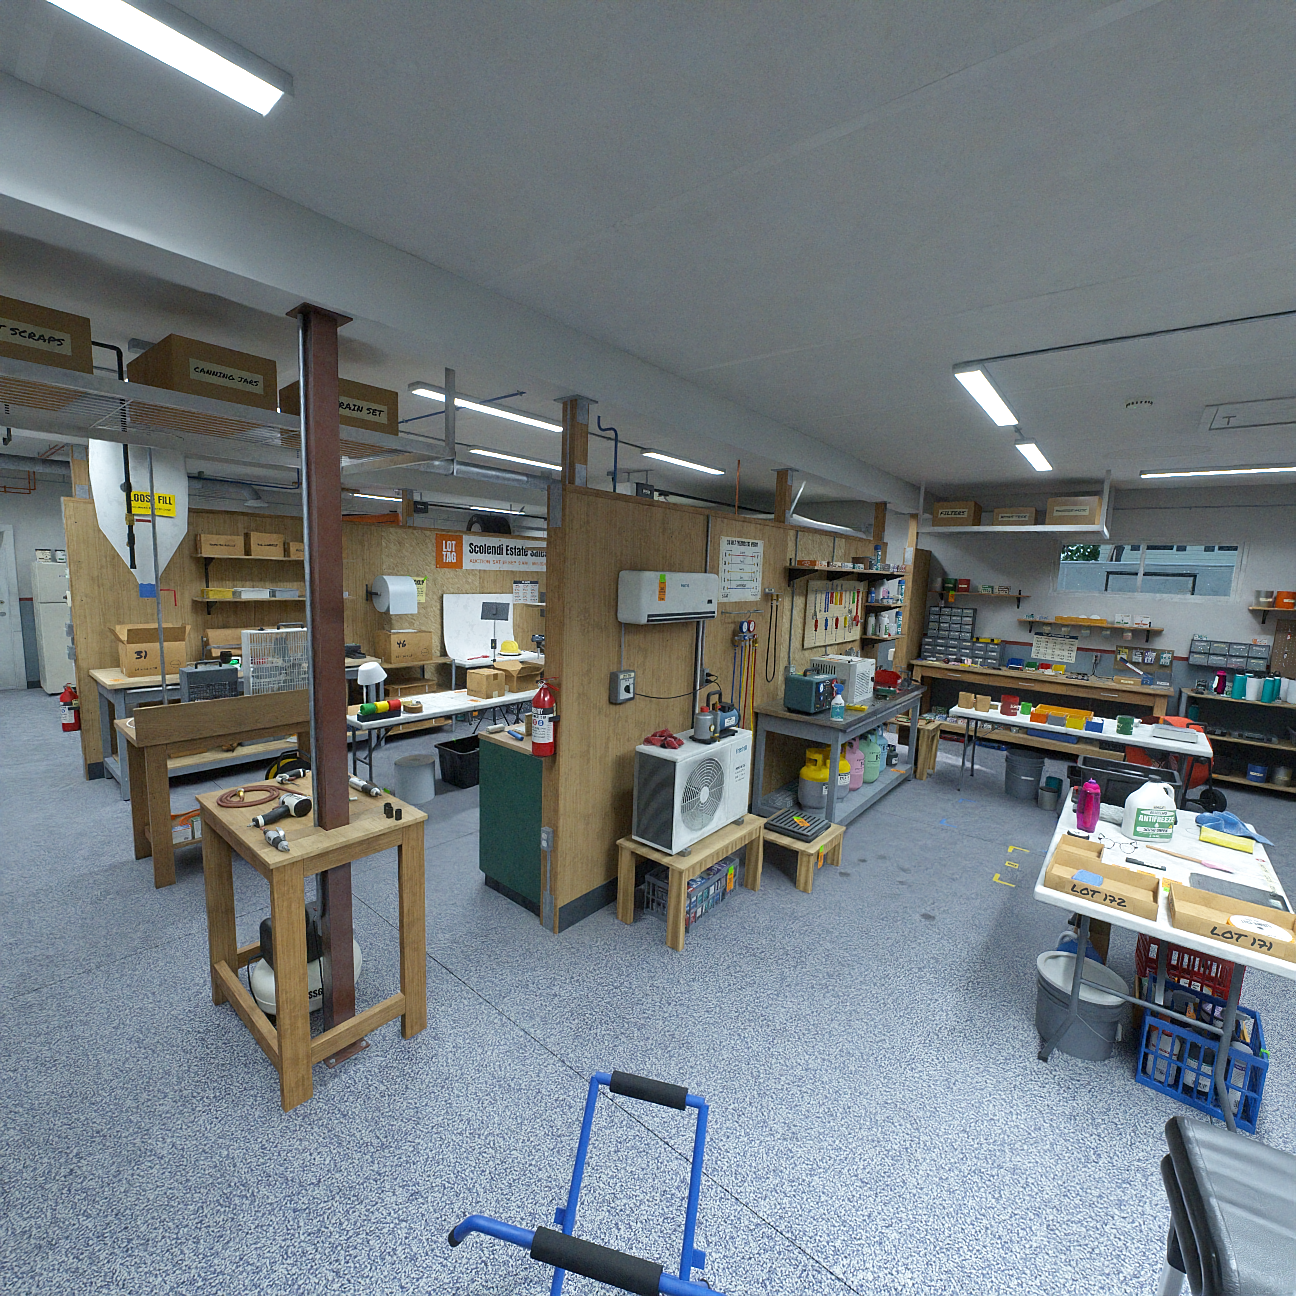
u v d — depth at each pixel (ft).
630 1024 8.072
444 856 12.487
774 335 8.615
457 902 10.814
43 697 24.167
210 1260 5.134
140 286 7.754
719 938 10.061
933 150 4.754
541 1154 6.222
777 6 3.591
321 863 6.567
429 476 22.053
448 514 40.044
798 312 7.825
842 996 8.771
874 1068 7.491
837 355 9.291
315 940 7.714
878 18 3.639
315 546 6.556
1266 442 13.394
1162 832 8.693
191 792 15.242
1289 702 17.971
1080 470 17.609
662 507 10.886
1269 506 18.445
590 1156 6.222
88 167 4.667
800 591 15.700
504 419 14.279
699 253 6.466
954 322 7.921
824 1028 8.132
